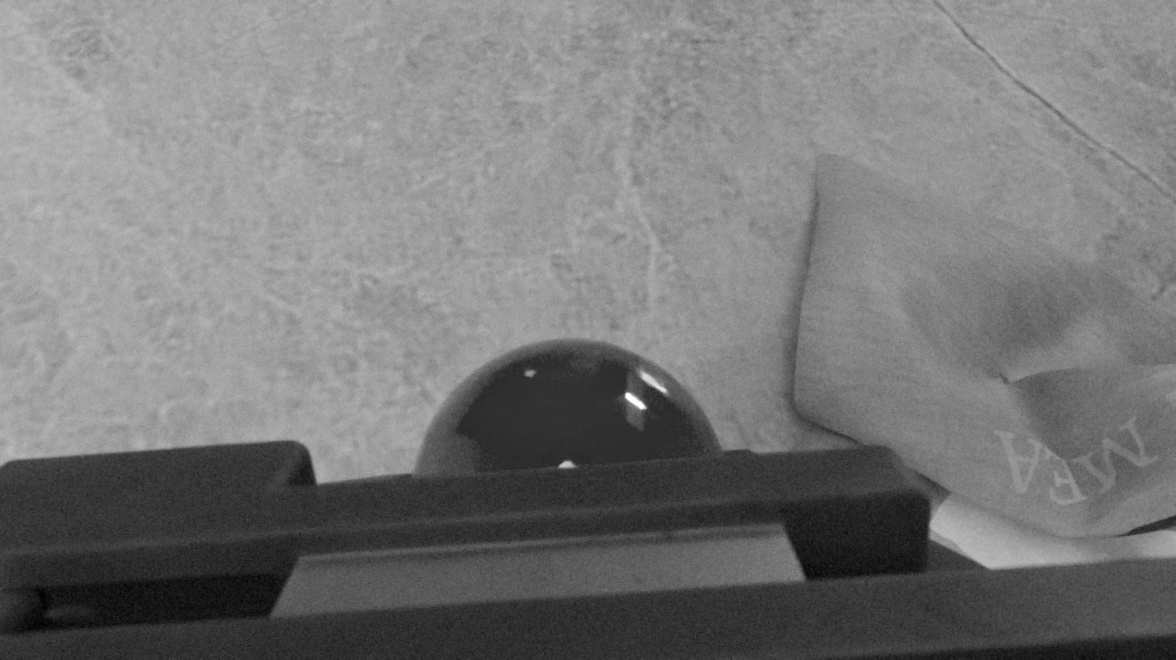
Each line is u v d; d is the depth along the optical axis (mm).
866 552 68
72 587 73
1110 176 316
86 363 264
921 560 68
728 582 61
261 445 81
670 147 309
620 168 304
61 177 289
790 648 51
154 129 299
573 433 97
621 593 57
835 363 238
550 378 103
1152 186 315
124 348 266
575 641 53
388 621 56
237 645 55
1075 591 53
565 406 99
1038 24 344
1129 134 324
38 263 276
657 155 307
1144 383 230
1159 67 338
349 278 281
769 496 66
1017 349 279
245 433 258
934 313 254
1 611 68
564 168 303
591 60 322
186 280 277
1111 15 348
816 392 243
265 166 295
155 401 260
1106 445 229
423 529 67
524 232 291
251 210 288
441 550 67
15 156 291
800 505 66
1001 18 344
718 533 66
